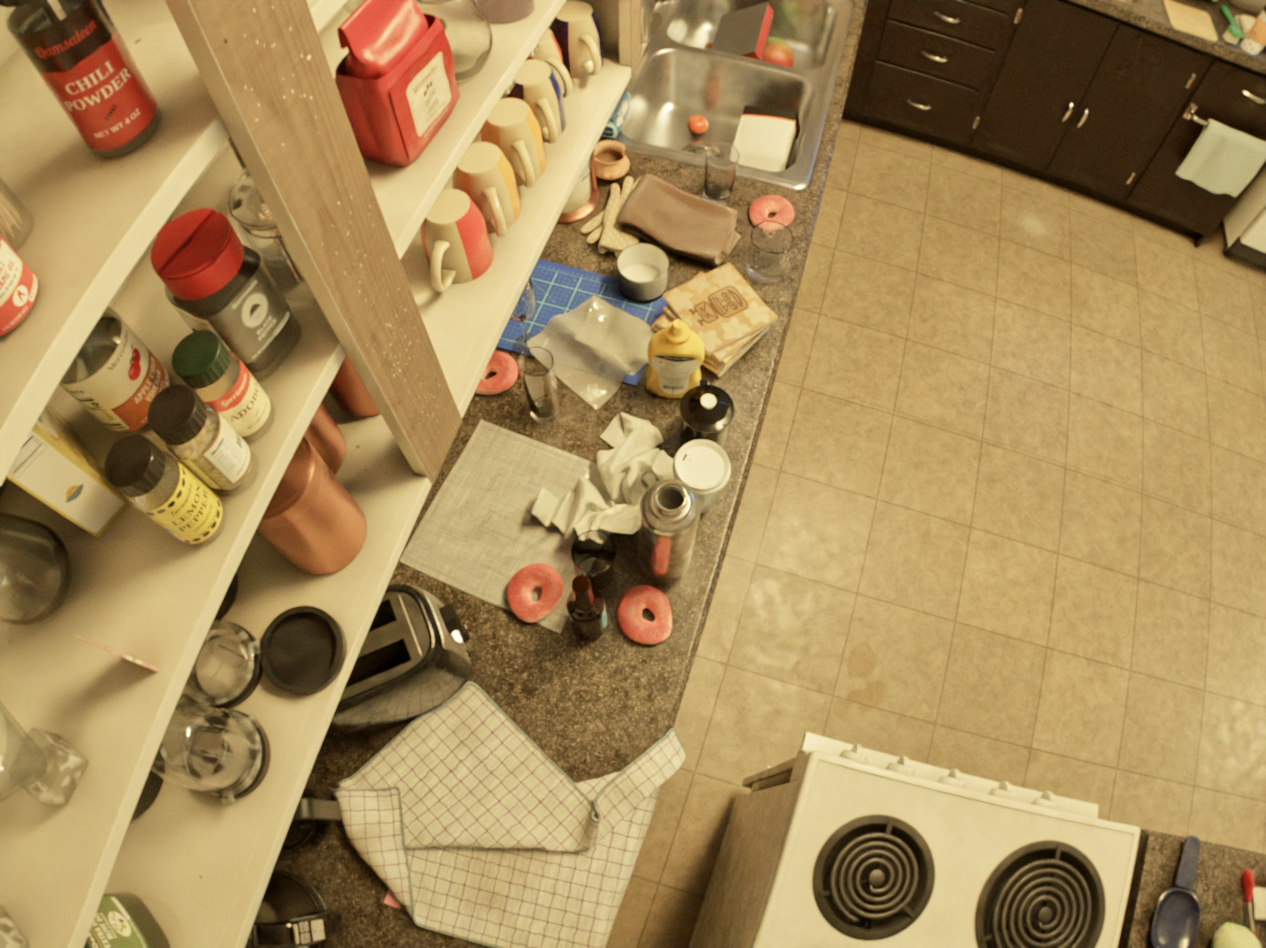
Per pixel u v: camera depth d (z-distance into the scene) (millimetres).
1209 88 2125
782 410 2448
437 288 949
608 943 1828
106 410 571
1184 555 2214
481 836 1097
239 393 563
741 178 1646
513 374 1423
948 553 2244
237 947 677
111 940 588
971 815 1111
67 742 511
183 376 523
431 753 1168
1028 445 2386
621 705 1200
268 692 788
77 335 370
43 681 531
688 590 1275
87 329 376
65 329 360
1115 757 1967
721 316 1403
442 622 1101
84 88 359
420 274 1010
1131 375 2495
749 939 1096
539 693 1209
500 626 1255
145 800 713
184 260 517
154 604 558
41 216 395
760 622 2174
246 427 593
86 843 480
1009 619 2154
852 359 2523
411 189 725
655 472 1276
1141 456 2363
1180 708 2011
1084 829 1088
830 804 1130
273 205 494
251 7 386
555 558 1299
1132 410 2437
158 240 527
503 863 1098
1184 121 2279
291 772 754
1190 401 2451
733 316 1403
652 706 1199
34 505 594
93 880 469
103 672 535
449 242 936
